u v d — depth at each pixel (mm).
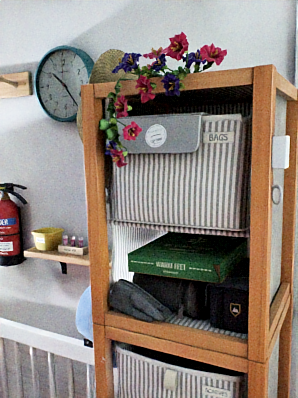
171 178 697
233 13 990
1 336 1281
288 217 933
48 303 1460
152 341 762
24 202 1355
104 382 833
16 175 1431
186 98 867
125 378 812
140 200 733
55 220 1378
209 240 887
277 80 647
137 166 729
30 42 1304
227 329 723
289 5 929
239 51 998
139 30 1116
